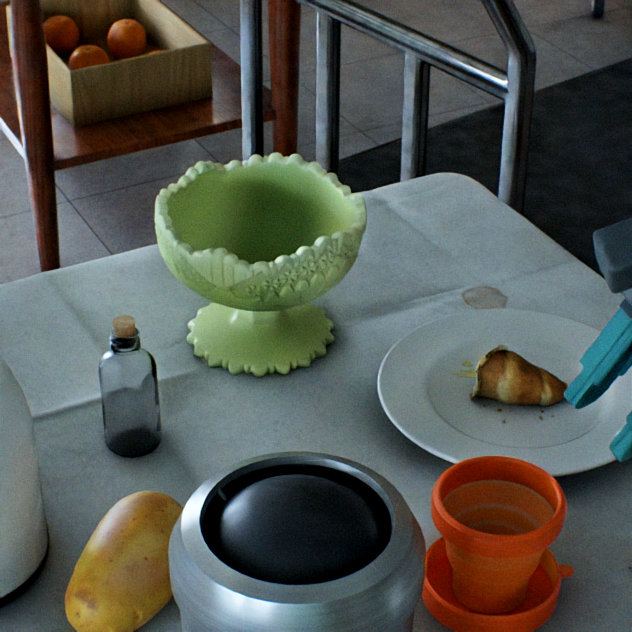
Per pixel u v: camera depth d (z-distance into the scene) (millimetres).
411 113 1827
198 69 2714
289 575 702
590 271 1219
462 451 985
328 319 1144
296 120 2729
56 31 2860
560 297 1182
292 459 773
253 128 2144
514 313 1126
